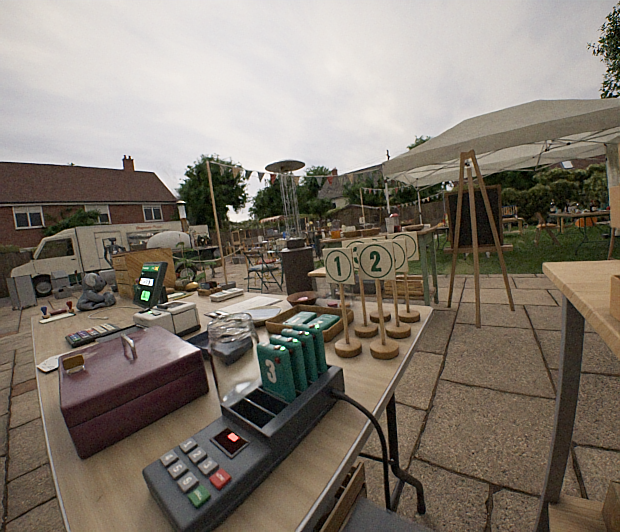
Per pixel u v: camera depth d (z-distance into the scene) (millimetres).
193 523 172
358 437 277
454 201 2178
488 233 2122
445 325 2114
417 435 1041
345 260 455
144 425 322
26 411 1419
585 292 285
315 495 212
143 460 266
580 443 809
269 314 718
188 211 17981
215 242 16571
